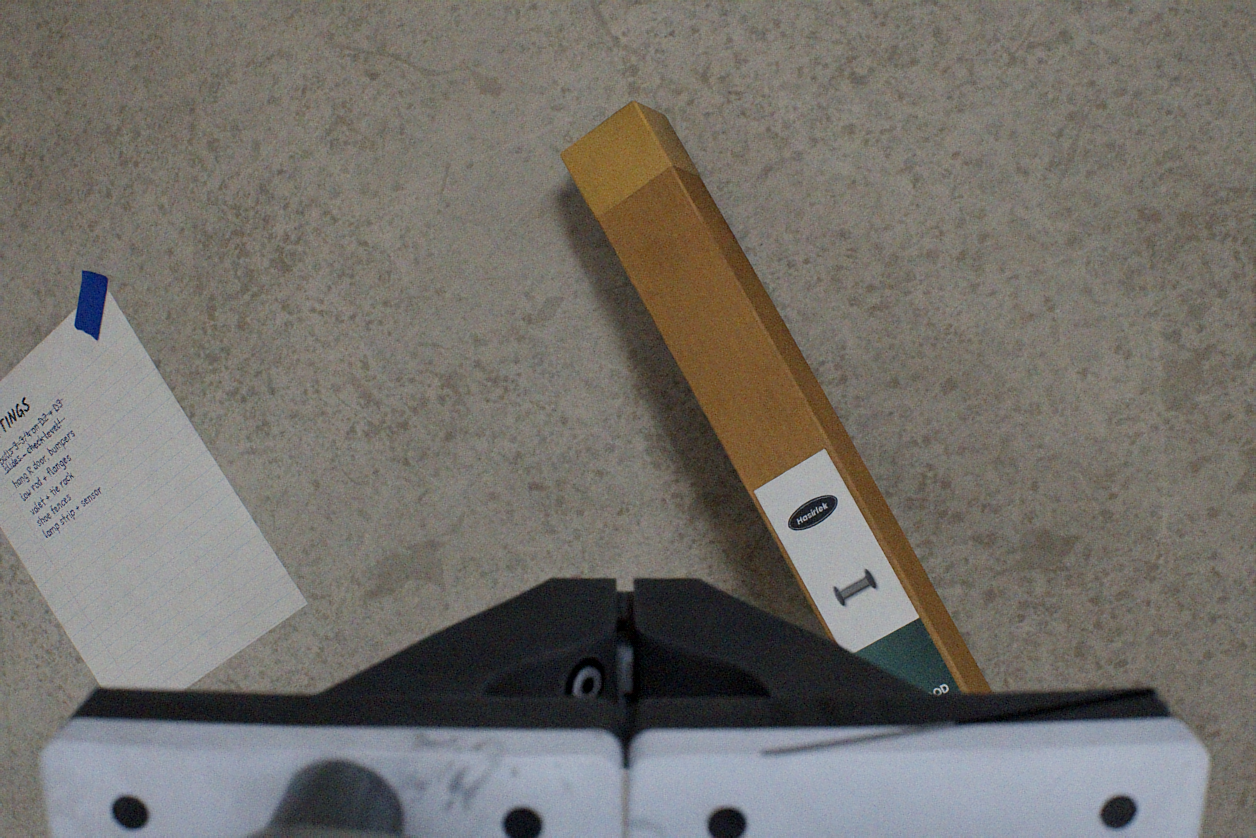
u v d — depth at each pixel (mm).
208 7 918
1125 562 809
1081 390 800
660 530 891
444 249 899
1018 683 841
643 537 895
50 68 964
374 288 918
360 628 969
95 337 990
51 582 1044
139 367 983
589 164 806
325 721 99
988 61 782
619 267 867
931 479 835
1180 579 801
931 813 96
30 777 1092
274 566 979
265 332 949
